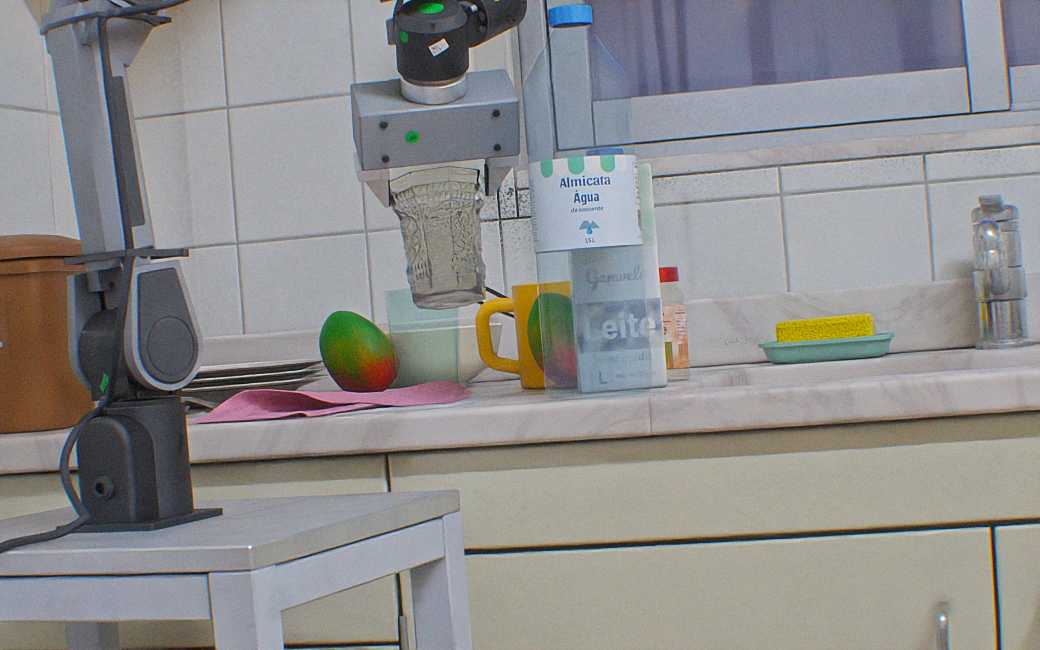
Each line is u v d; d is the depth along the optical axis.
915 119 2.245
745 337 2.216
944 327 2.164
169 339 1.489
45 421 1.869
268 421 1.729
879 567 1.623
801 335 2.117
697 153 2.302
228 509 1.582
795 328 2.117
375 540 1.474
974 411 1.586
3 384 1.862
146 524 1.450
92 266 1.502
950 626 1.611
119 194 1.457
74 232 2.296
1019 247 2.085
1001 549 1.600
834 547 1.632
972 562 1.605
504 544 1.697
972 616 1.607
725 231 2.238
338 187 2.343
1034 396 1.574
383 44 2.325
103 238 1.487
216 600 1.316
